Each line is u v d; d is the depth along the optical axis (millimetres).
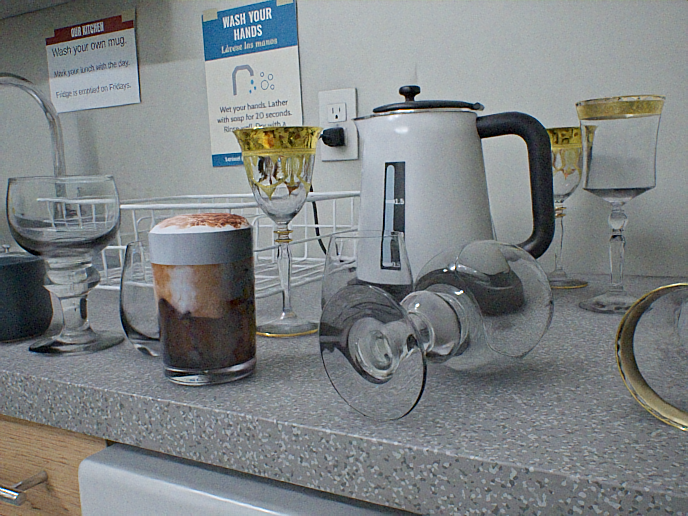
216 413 423
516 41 897
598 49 848
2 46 1436
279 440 401
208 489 450
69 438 567
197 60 1174
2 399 540
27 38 1392
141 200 1003
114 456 508
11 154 1470
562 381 450
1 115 1469
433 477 351
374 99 1013
